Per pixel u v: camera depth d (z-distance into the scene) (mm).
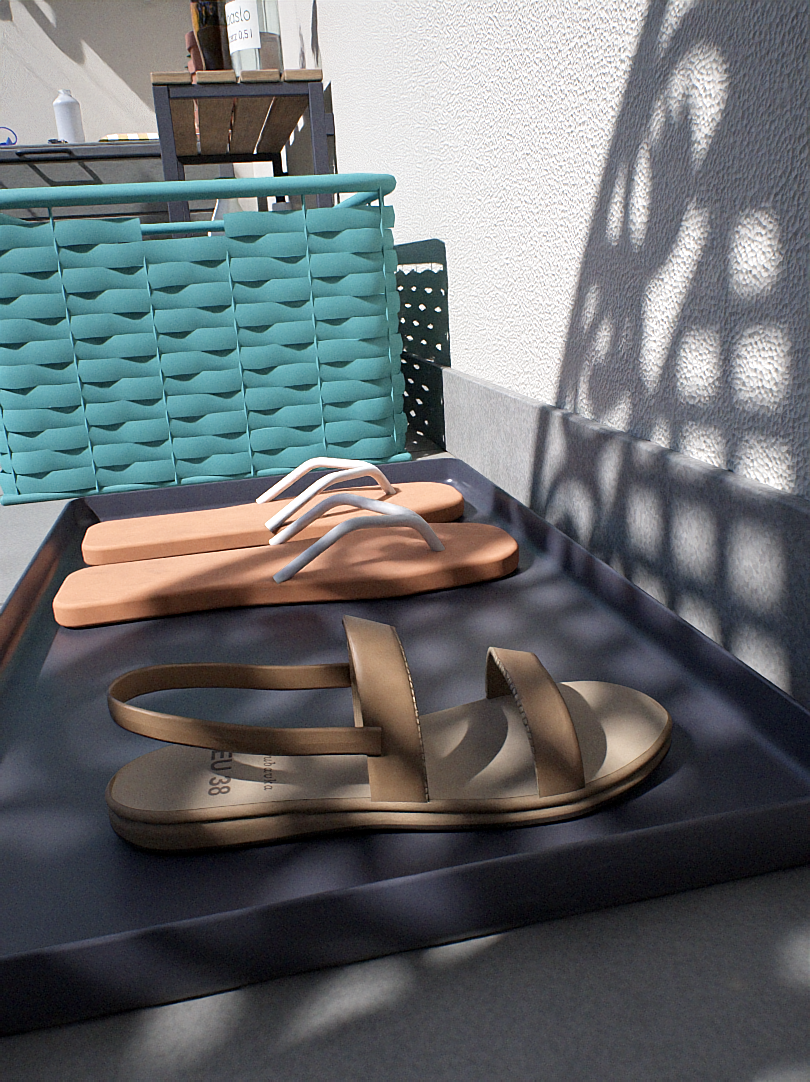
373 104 1010
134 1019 214
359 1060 199
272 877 256
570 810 270
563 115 503
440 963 225
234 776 282
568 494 540
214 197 696
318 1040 204
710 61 356
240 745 258
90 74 3014
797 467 334
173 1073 198
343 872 257
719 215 364
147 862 267
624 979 216
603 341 487
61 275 690
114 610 450
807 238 312
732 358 367
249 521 574
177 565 495
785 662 340
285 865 261
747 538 355
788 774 290
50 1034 211
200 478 761
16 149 2507
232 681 298
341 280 738
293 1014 212
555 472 557
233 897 249
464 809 267
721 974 216
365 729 259
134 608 452
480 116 646
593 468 498
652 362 435
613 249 462
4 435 719
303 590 460
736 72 341
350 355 757
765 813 238
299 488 672
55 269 689
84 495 744
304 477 671
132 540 548
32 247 683
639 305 441
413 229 893
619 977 217
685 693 347
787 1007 205
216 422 747
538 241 564
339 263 732
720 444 384
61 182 2561
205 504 660
